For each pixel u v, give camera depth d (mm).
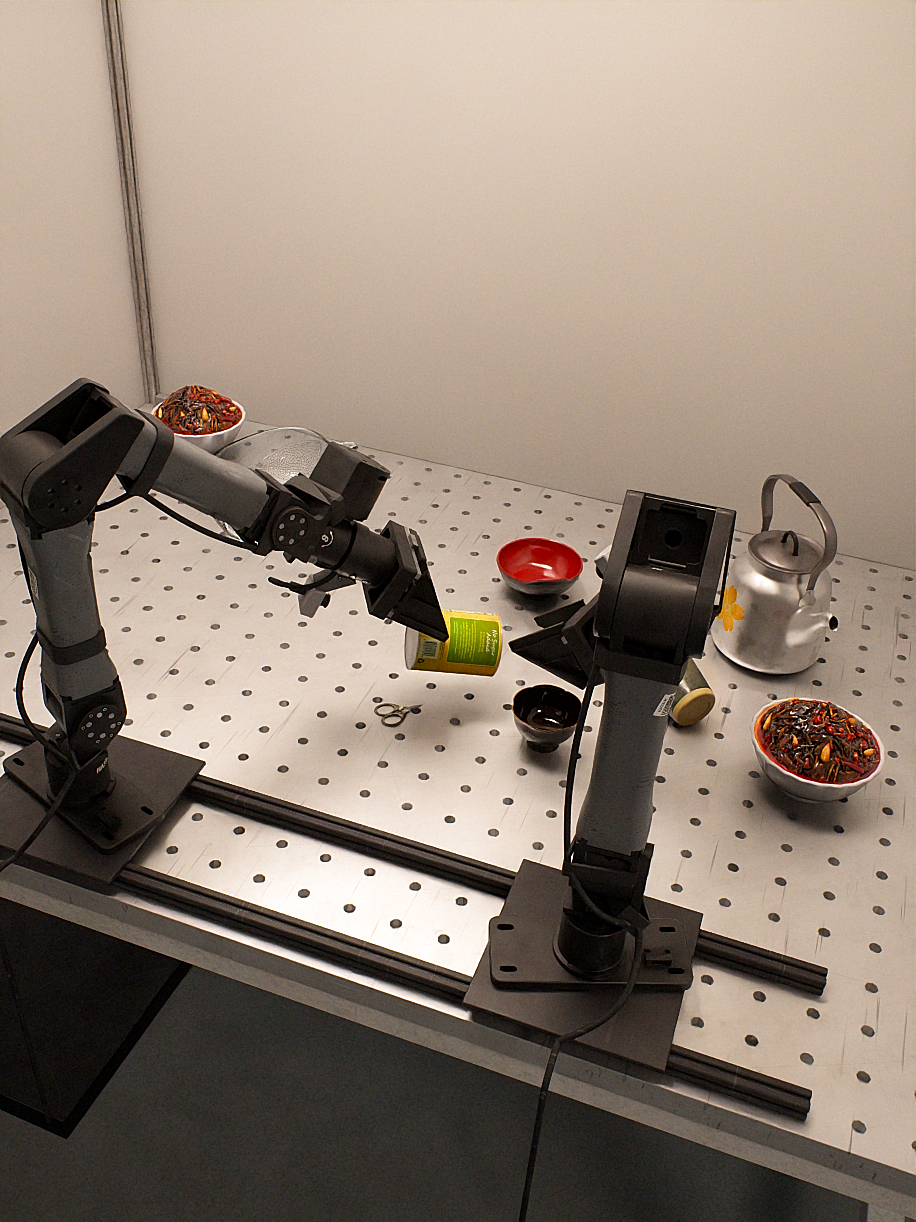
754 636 1490
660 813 1315
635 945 1042
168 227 1866
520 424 1844
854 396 1642
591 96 1546
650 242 1622
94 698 1164
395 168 1688
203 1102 1809
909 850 1291
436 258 1741
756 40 1446
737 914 1205
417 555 1318
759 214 1554
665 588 905
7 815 1222
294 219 1785
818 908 1217
